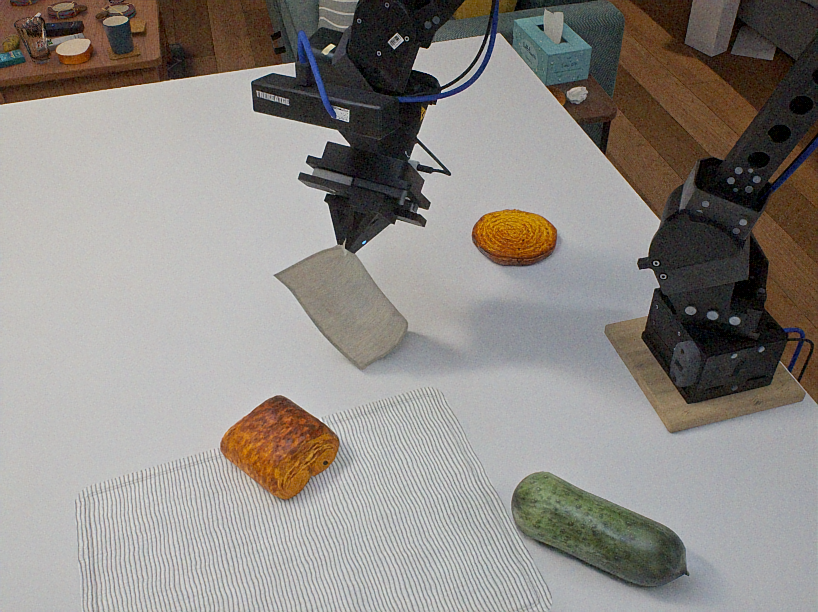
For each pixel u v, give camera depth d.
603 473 0.729
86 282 0.949
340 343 0.806
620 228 0.997
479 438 0.762
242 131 1.197
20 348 0.870
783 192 2.609
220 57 3.460
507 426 0.772
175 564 0.672
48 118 1.242
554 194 1.054
